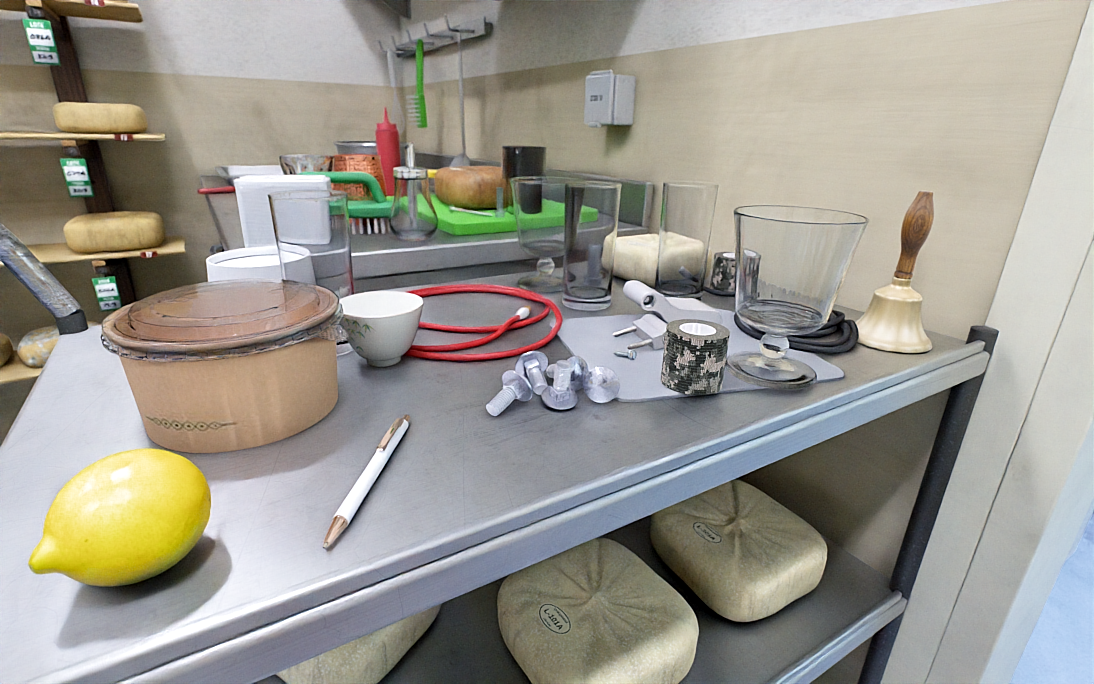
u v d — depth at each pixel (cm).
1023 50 55.4
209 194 135.3
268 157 189.9
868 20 67.1
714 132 89.1
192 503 26.4
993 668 69.6
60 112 140.9
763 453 41.5
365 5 190.5
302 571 27.8
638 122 103.5
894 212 68.1
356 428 41.0
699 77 89.9
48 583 26.8
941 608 70.5
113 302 154.8
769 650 63.1
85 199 164.9
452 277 94.3
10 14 148.4
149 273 182.7
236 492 33.6
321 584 25.6
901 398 51.0
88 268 174.1
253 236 78.0
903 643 75.6
